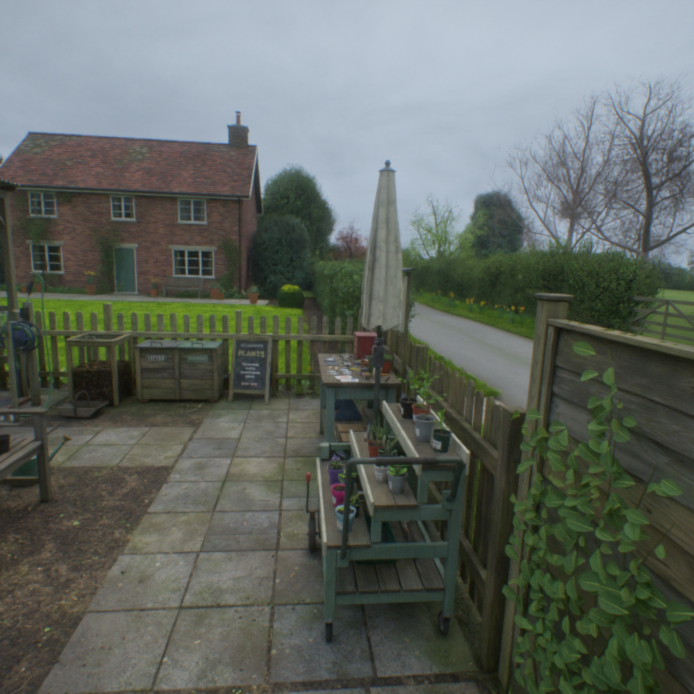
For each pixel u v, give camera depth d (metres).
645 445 1.175
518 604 1.631
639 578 1.046
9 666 1.912
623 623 1.121
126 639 2.063
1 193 5.189
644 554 1.164
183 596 2.344
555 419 1.579
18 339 4.825
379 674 1.929
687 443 1.041
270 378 5.867
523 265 15.501
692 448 1.027
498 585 1.886
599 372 1.351
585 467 1.410
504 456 1.802
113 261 20.180
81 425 4.661
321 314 15.737
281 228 22.573
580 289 12.438
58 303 15.822
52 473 3.614
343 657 2.006
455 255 24.076
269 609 2.270
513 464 1.794
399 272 3.066
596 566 1.194
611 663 1.135
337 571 2.144
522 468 1.603
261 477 3.662
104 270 20.149
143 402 5.476
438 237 34.740
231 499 3.305
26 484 3.402
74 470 3.677
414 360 3.235
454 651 2.059
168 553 2.682
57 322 11.478
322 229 32.001
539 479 1.511
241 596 2.353
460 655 2.039
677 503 1.073
